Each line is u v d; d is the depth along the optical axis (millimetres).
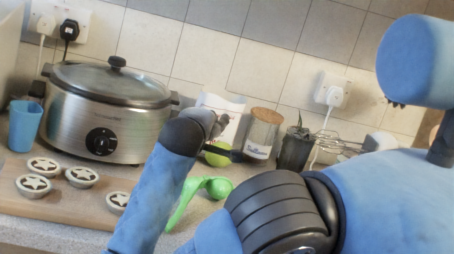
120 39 1613
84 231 1164
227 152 1045
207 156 1552
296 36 1648
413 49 787
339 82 1675
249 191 731
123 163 1419
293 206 716
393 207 726
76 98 1343
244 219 726
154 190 956
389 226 710
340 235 745
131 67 1645
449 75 771
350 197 741
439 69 761
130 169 1439
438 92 782
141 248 938
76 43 1608
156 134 1435
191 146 981
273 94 1708
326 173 775
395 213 719
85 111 1350
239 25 1624
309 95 1718
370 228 718
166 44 1628
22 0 1465
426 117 1769
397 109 1756
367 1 1626
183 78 1669
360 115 1754
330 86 1678
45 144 1431
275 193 723
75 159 1407
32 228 1126
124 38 1613
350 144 1788
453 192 764
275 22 1629
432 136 1475
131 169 1440
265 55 1662
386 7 1637
